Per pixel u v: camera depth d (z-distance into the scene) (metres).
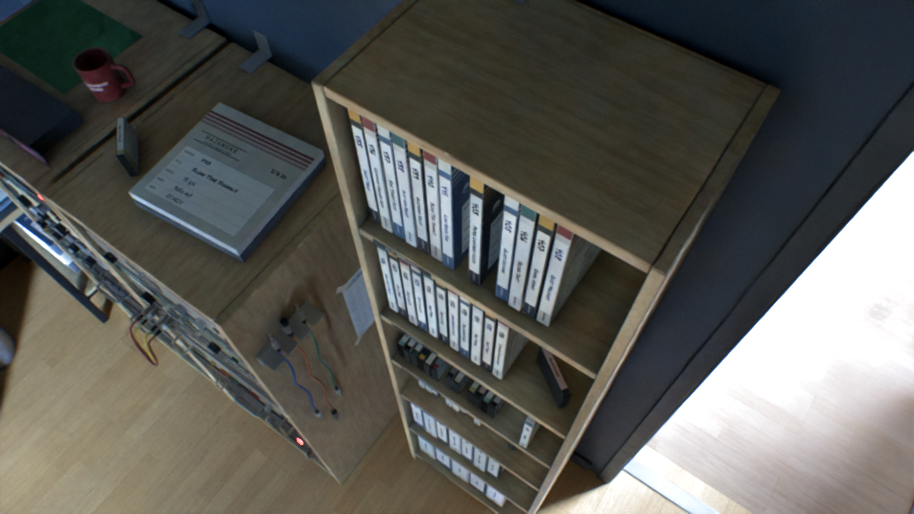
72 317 2.753
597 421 2.030
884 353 2.651
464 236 0.996
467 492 2.385
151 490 2.392
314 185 1.355
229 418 2.529
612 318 0.997
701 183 0.729
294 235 1.292
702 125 0.772
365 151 0.923
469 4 0.885
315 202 1.333
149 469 2.431
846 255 2.889
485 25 0.863
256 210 1.270
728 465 2.428
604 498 2.371
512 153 0.752
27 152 1.401
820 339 2.684
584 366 0.958
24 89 1.445
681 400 1.570
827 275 2.838
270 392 1.502
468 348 1.270
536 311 0.979
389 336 1.493
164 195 1.289
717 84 0.807
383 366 2.094
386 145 0.874
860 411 2.528
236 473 2.423
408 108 0.788
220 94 1.488
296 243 1.282
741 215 1.026
